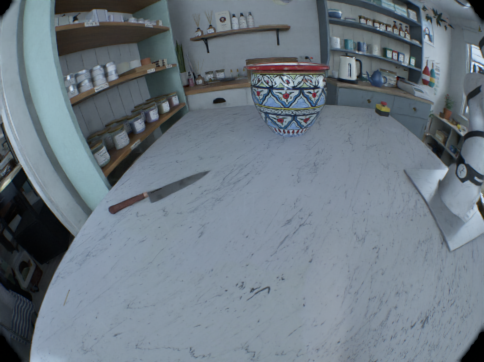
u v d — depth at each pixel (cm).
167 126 132.0
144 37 81.6
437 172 34.7
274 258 28.4
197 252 31.0
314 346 15.2
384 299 17.3
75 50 42.6
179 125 89.5
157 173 54.5
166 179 51.1
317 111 52.5
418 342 7.4
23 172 67.4
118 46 72.9
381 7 64.6
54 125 37.3
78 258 28.8
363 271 22.6
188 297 23.9
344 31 104.9
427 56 84.4
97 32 39.4
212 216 37.9
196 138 71.9
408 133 58.9
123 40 68.8
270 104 51.9
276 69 42.9
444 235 19.6
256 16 113.0
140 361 13.4
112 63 51.9
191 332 18.9
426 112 94.4
